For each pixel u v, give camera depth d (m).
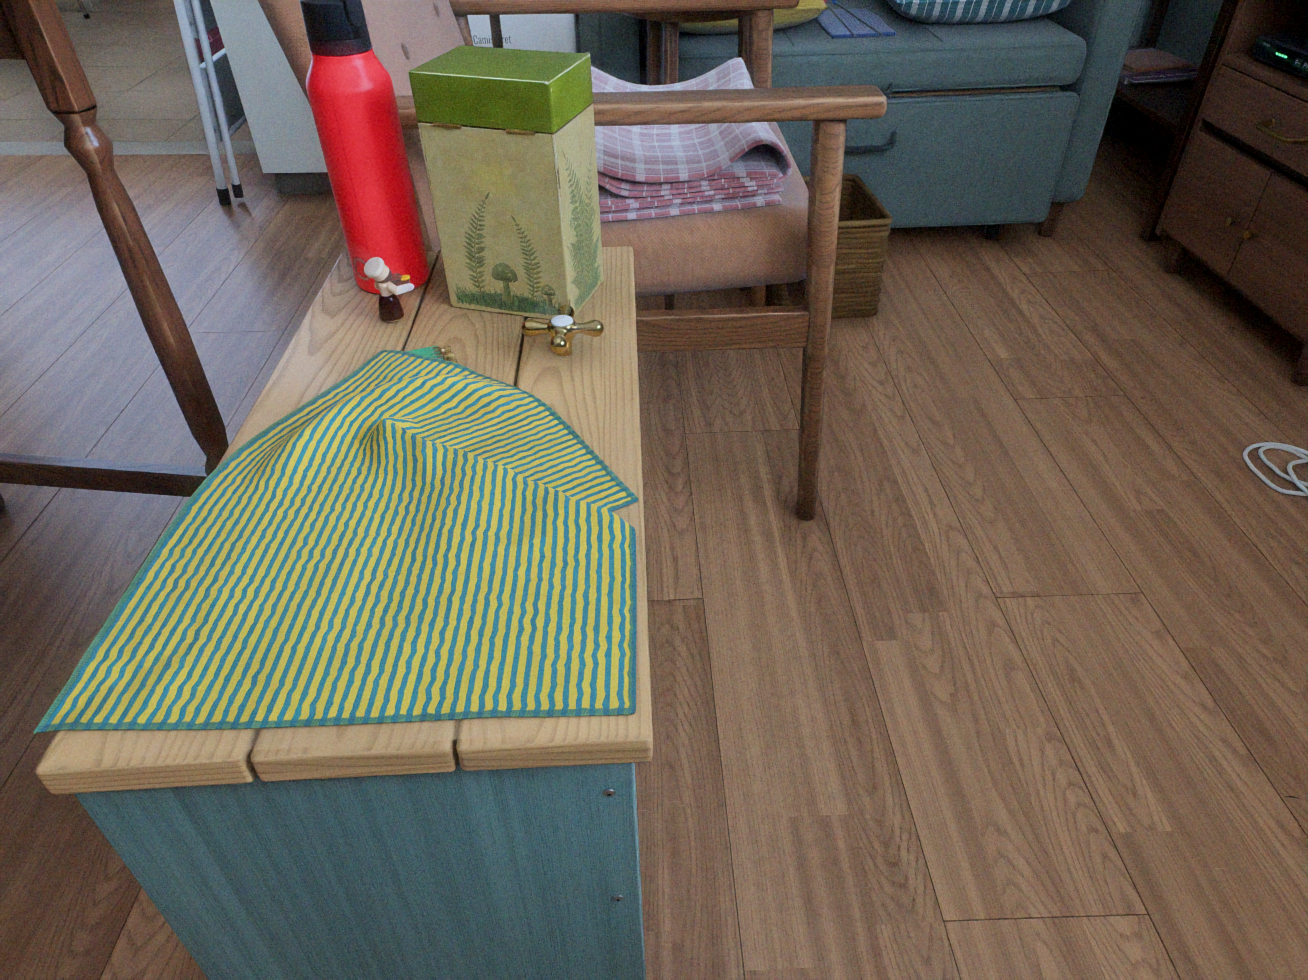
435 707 0.483
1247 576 1.200
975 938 0.832
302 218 2.225
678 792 0.951
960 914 0.849
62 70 0.807
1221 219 1.705
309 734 0.473
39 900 0.874
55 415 1.537
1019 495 1.339
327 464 0.657
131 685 0.499
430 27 1.188
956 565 1.221
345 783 0.499
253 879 0.555
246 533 0.598
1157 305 1.809
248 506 0.620
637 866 0.569
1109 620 1.140
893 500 1.333
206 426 1.042
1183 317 1.768
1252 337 1.701
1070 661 1.088
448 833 0.535
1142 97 2.113
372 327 0.827
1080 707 1.034
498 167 0.756
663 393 1.576
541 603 0.543
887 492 1.348
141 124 2.825
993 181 1.907
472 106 0.730
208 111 2.160
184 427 1.506
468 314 0.846
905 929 0.838
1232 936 0.834
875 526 1.287
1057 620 1.140
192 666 0.509
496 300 0.838
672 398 1.562
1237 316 1.767
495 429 0.691
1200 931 0.837
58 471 1.123
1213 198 1.726
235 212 2.257
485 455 0.665
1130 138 2.622
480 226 0.795
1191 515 1.299
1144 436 1.455
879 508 1.319
